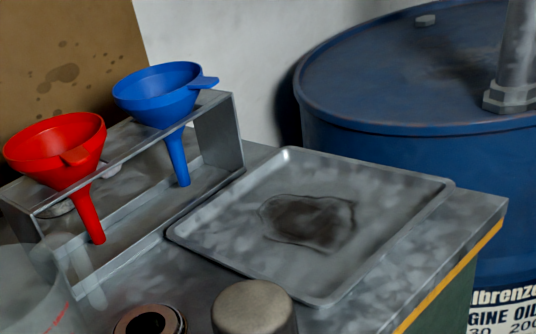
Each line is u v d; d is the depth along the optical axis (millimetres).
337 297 484
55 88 802
